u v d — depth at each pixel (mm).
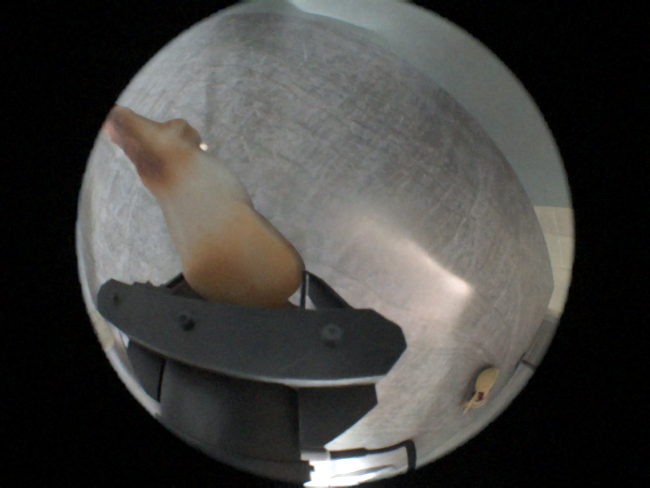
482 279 255
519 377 713
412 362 246
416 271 235
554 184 203
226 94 189
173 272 195
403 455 299
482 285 256
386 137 218
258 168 202
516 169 314
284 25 185
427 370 253
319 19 232
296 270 106
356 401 59
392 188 223
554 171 177
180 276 103
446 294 245
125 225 179
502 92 173
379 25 203
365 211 221
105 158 156
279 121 201
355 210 219
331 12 200
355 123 213
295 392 65
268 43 187
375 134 216
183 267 84
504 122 237
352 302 226
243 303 93
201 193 85
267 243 92
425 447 313
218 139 193
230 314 51
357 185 218
